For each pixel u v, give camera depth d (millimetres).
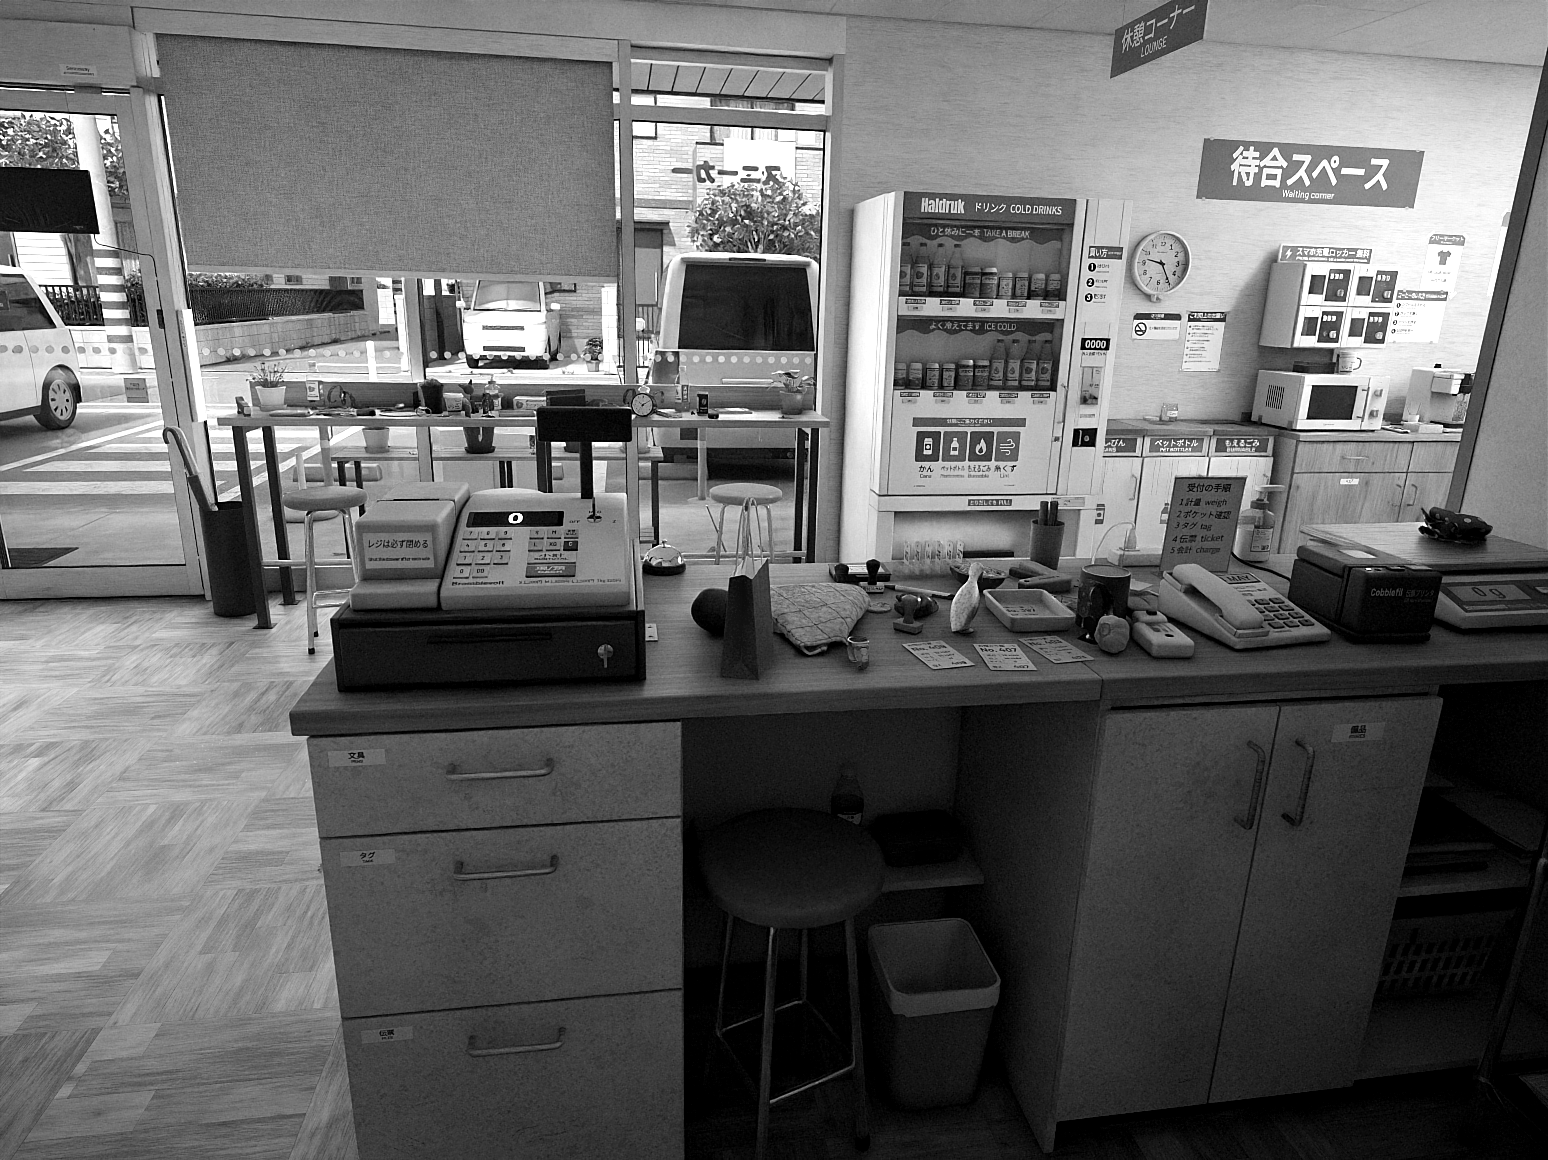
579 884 1371
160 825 2626
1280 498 4757
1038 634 1591
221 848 2527
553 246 4353
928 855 1953
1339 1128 1753
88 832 2584
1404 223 4906
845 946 1582
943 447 4082
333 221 4183
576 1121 1485
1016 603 1730
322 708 1244
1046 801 1642
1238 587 1681
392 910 1336
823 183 4525
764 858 1545
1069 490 4231
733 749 1990
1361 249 4841
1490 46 4462
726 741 1982
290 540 5554
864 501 4333
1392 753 1540
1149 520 4709
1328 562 1641
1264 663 1488
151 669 3671
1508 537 2001
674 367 7352
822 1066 1864
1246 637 1531
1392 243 4925
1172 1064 1652
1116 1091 1649
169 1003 1982
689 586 1801
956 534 4490
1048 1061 1657
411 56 4061
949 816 2024
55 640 3938
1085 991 1576
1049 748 1626
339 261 4230
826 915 1437
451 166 4198
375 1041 1389
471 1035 1412
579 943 1398
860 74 4296
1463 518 1854
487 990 1396
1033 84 4426
